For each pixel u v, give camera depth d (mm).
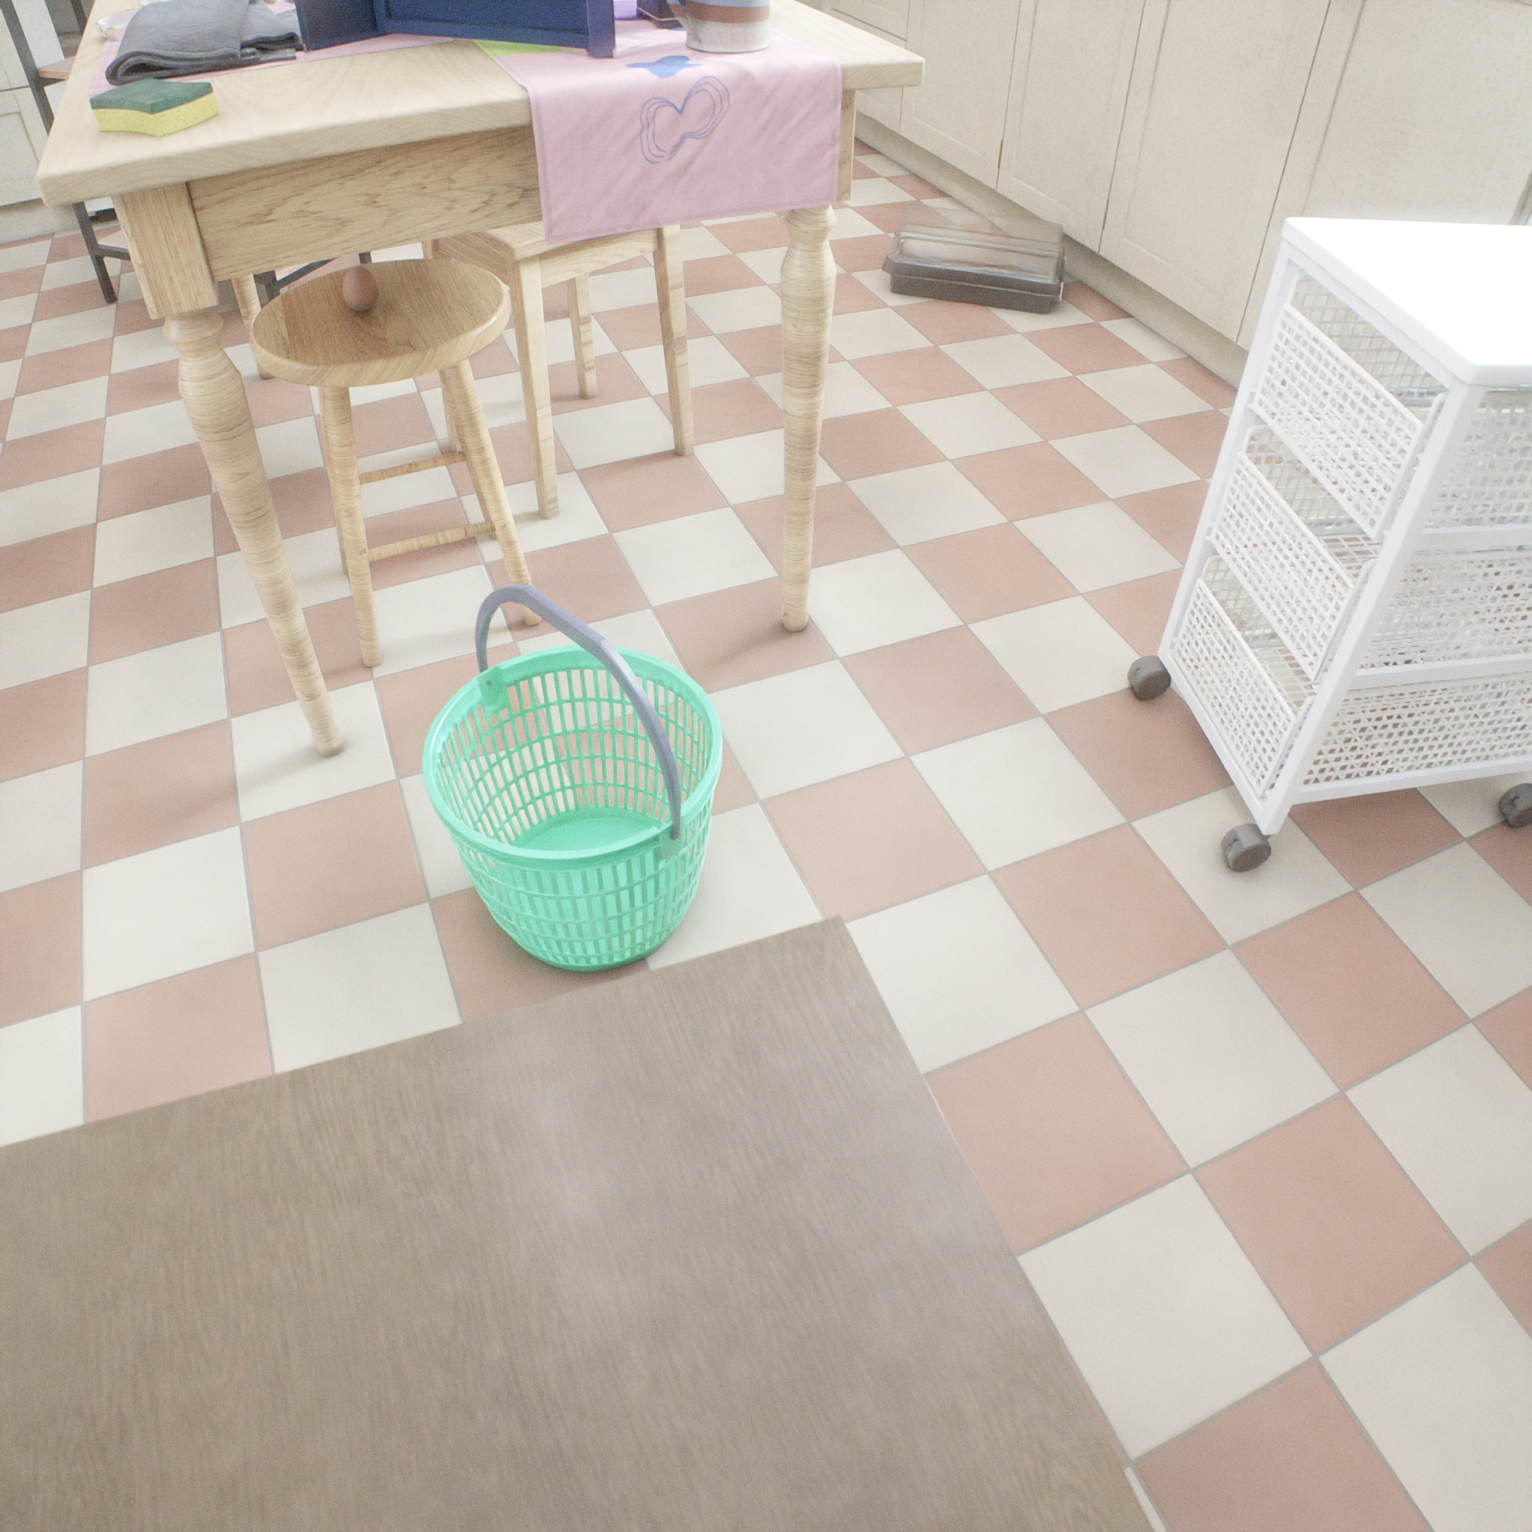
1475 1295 944
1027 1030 1149
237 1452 476
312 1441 482
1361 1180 1027
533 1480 475
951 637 1583
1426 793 1388
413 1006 1156
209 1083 1082
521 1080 620
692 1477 479
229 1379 499
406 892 1259
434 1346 516
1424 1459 849
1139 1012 1164
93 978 1162
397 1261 545
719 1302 537
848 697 1493
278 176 920
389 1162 583
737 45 999
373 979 1177
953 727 1457
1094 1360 916
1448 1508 822
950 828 1339
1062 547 1741
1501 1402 878
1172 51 1949
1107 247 2297
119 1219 551
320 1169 578
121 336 2284
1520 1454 848
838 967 677
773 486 1844
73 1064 1088
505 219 1031
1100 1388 899
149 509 1800
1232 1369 907
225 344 2237
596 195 986
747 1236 561
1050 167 2394
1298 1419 875
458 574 1670
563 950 1140
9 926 1206
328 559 1696
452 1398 500
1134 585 1678
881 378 2118
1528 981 1185
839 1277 547
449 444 1912
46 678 1503
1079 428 2005
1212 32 1847
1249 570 1229
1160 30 1950
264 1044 1117
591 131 943
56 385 2130
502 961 1198
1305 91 1708
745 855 1306
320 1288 533
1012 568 1699
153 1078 1083
